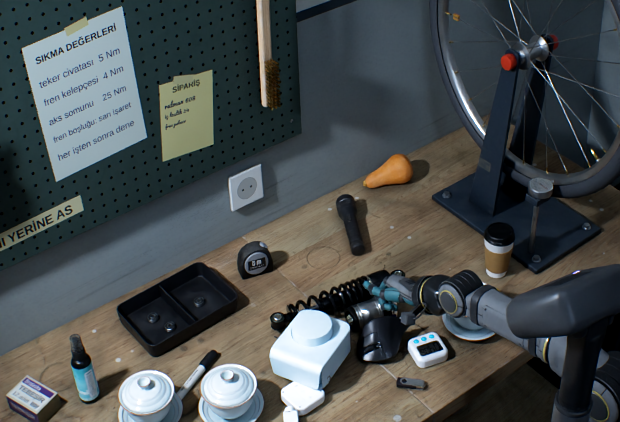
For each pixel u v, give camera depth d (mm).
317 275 2065
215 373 1732
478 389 1833
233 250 2129
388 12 2173
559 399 1275
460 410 2655
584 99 2865
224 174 2062
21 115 1649
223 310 1942
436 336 1889
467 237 2166
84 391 1747
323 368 1756
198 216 2064
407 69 2297
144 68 1782
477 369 1848
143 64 1777
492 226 2025
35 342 1894
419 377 1833
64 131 1723
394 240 2158
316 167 2238
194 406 1770
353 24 2119
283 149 2145
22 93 1632
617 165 1887
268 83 1934
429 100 2399
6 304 1824
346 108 2219
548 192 2016
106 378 1821
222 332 1927
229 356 1874
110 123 1783
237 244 2146
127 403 1679
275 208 2208
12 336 1866
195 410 1762
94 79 1718
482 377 1832
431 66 2349
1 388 1792
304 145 2182
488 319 1563
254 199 2134
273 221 2211
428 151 2435
